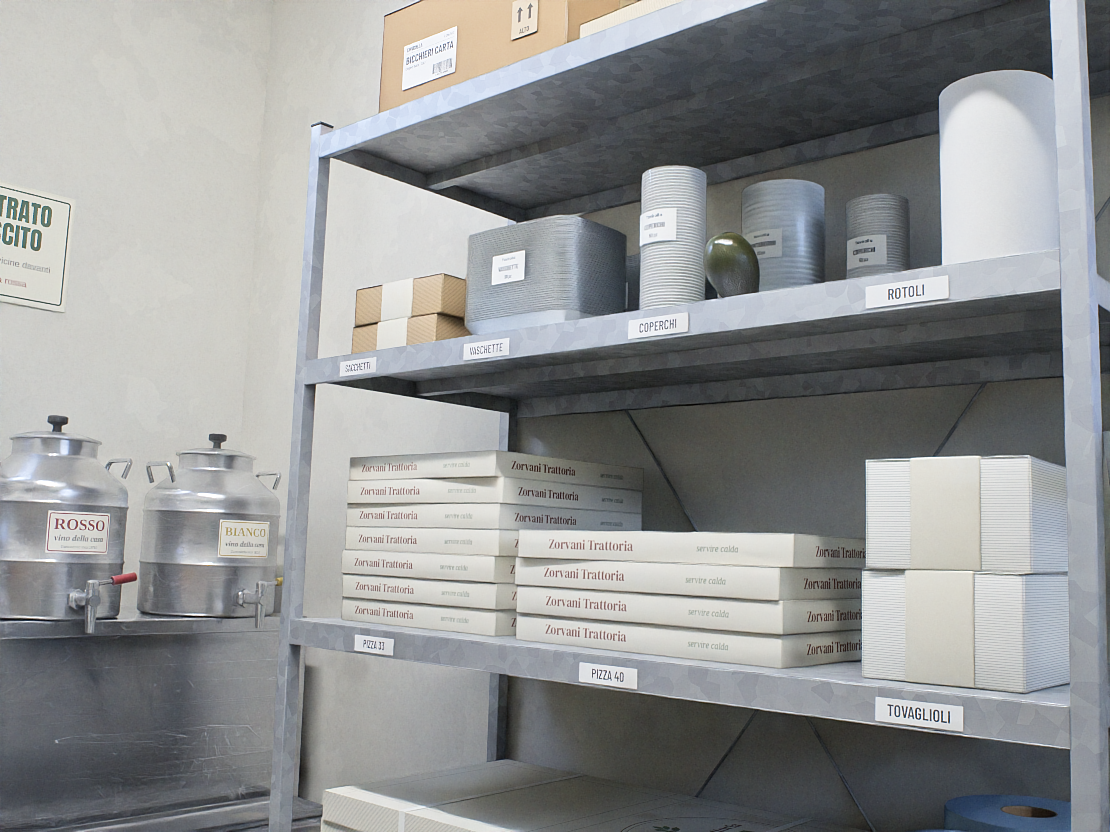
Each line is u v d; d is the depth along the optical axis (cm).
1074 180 97.2
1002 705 96.2
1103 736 91.1
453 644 143.3
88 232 247.0
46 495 195.3
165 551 219.9
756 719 168.3
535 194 203.4
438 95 158.5
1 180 233.0
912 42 134.6
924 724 100.6
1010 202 110.7
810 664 121.2
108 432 247.9
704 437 180.8
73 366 242.7
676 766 176.9
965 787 145.9
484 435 215.4
